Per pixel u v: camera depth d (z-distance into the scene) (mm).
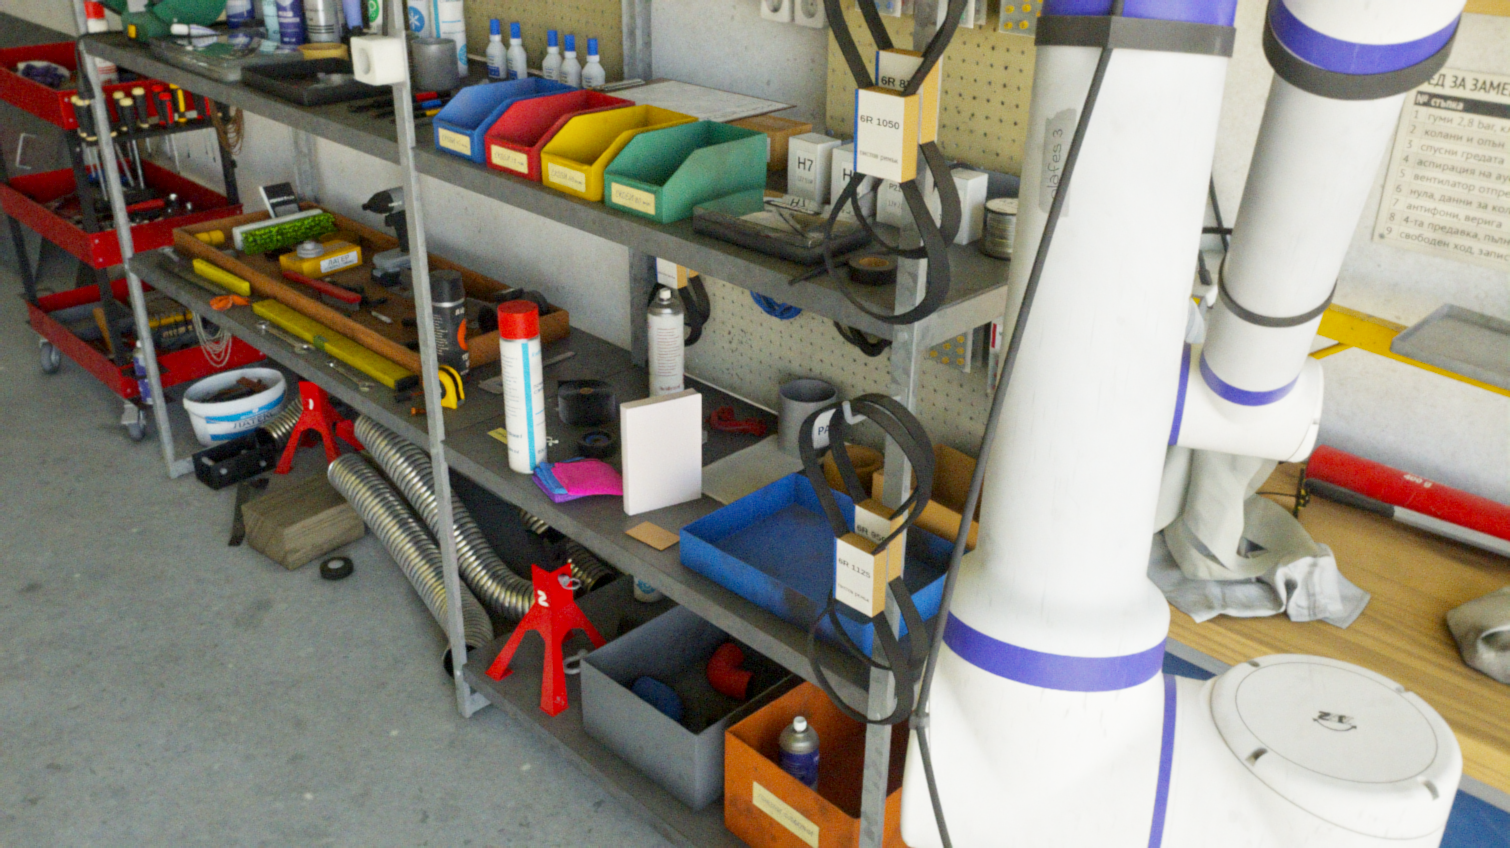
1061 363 819
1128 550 853
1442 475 1658
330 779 2415
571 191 1845
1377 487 1613
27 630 2828
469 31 2749
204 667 2718
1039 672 850
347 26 2810
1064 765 864
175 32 2721
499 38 2569
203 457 3450
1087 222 792
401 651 2777
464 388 2516
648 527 2042
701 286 2430
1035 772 868
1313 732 853
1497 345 1454
